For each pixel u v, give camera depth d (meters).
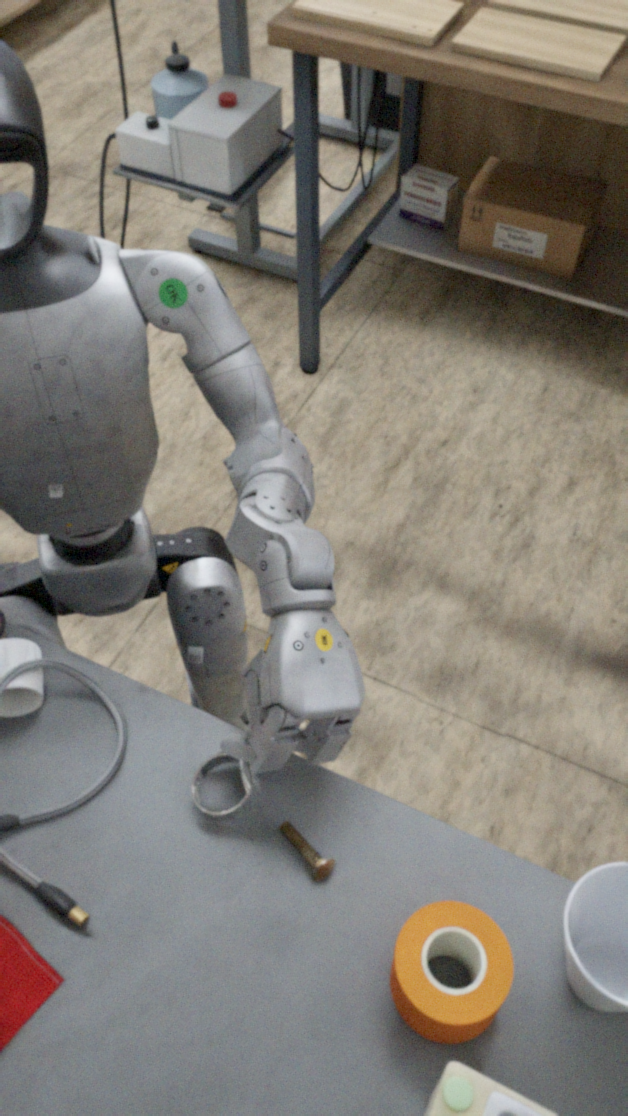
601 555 2.074
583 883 0.659
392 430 2.313
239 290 2.653
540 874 0.760
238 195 2.205
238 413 0.900
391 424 2.325
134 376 0.887
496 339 2.518
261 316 2.582
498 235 2.313
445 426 2.320
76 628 1.964
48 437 0.897
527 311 2.589
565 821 1.705
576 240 2.236
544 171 2.342
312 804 0.797
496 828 1.698
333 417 2.341
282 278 2.685
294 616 0.736
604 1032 0.690
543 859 1.663
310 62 1.822
